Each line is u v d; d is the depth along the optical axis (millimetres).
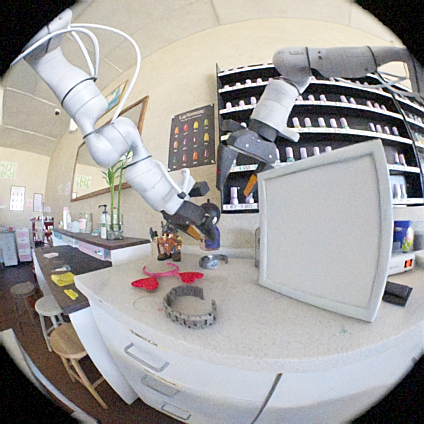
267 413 102
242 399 133
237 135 276
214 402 148
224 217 595
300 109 455
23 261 1450
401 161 287
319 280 196
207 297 266
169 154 699
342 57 104
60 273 481
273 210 294
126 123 212
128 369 247
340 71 133
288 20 438
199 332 162
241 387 135
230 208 511
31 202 1876
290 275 249
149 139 761
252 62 560
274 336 142
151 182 271
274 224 291
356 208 152
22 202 1609
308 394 88
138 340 211
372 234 129
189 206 330
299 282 230
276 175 276
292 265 248
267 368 103
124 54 790
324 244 196
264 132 270
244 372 137
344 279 158
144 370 215
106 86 1152
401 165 291
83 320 308
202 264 440
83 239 600
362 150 130
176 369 179
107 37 491
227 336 153
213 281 345
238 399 134
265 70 485
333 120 403
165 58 807
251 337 147
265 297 251
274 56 188
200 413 159
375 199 126
